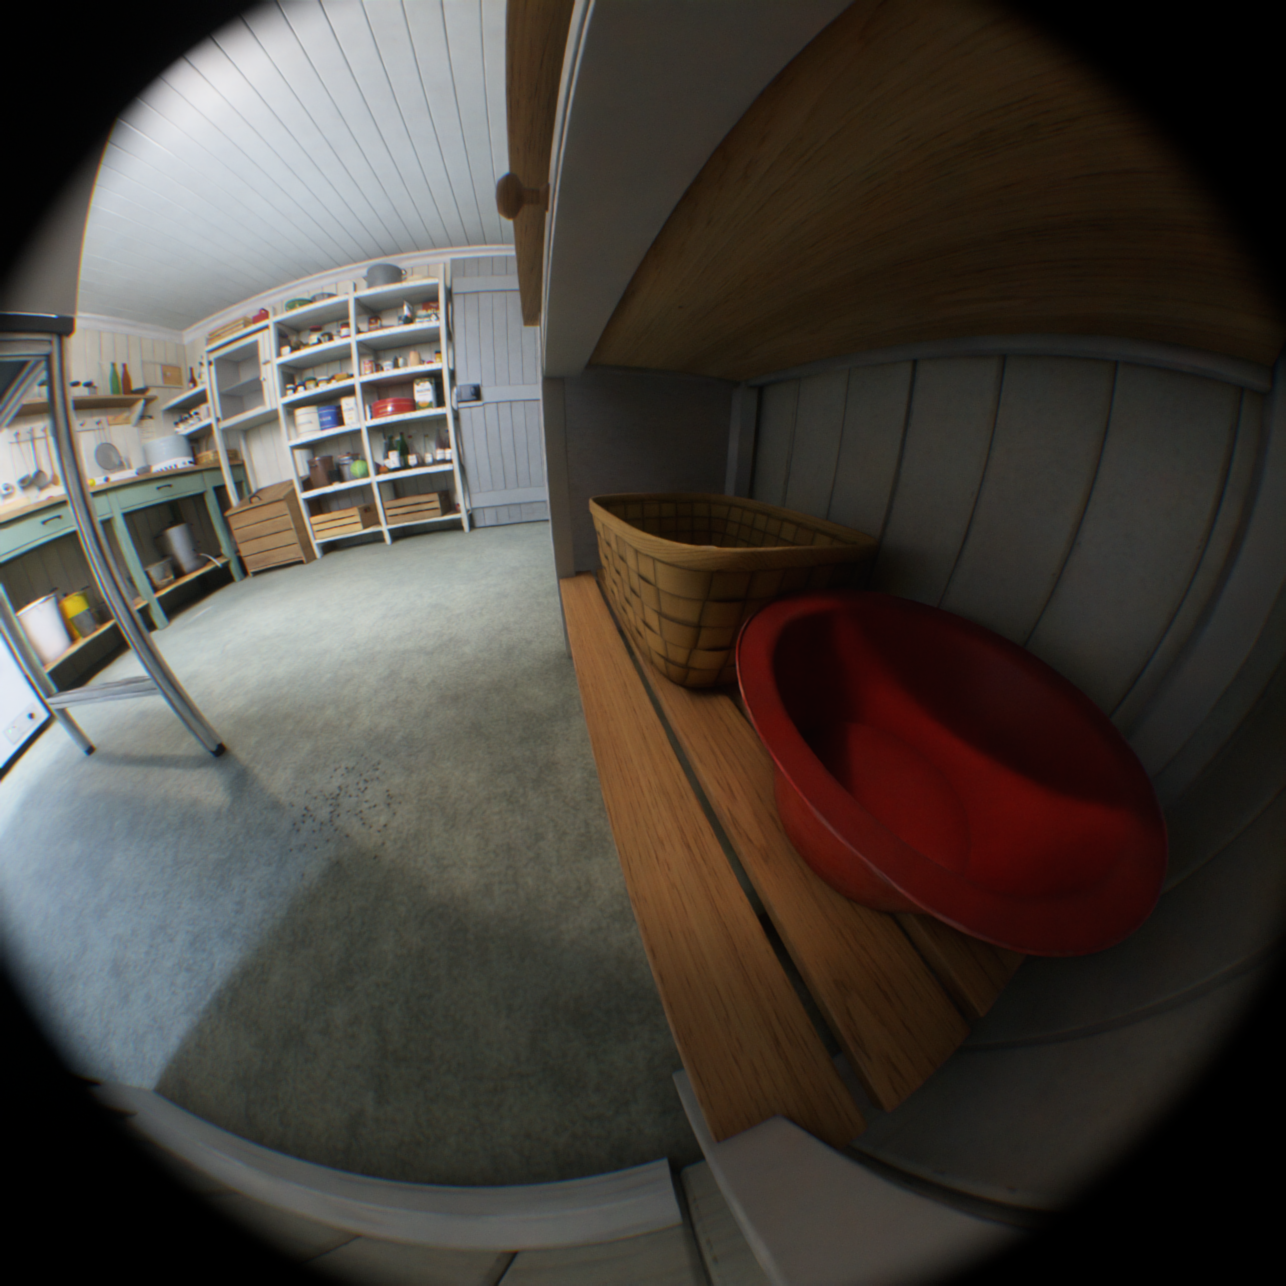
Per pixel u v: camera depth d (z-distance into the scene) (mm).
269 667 622
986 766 176
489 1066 133
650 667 377
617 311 259
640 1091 128
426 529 2186
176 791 244
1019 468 199
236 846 231
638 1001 205
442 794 405
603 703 322
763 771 246
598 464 627
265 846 253
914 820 184
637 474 662
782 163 65
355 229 729
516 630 846
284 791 340
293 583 1263
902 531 362
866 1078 57
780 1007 100
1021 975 91
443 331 1351
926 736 237
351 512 1675
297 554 1546
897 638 253
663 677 361
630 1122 102
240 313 792
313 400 1349
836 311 206
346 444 1658
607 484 654
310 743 438
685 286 206
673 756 263
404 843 326
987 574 259
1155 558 88
